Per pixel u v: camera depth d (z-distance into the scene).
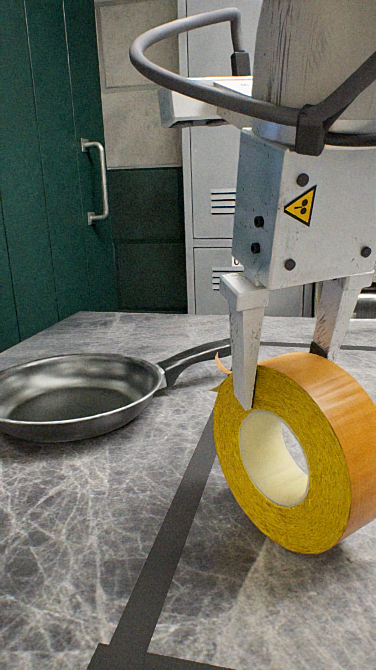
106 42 1.443
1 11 0.903
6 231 0.956
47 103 1.041
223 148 1.168
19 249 0.993
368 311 0.986
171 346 0.787
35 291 1.049
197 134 1.172
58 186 1.097
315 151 0.215
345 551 0.335
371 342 0.775
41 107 1.025
